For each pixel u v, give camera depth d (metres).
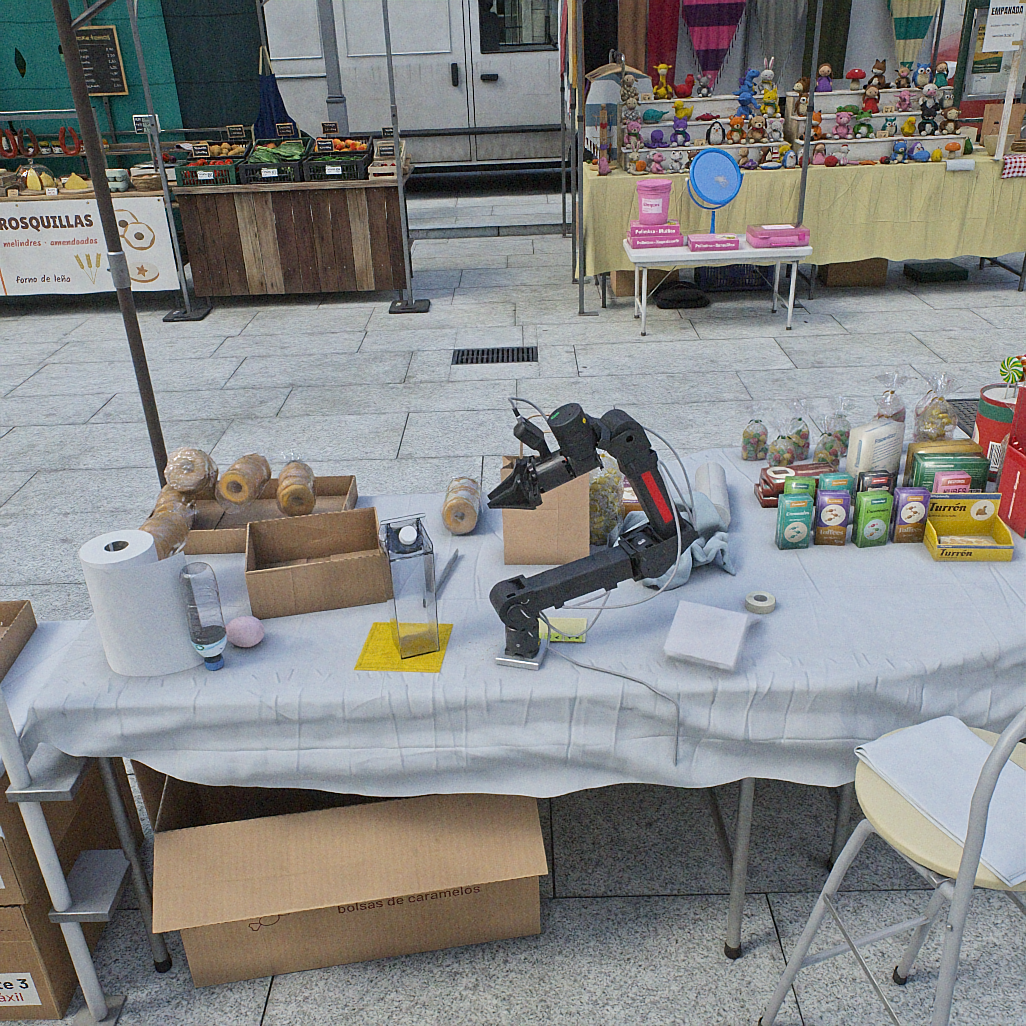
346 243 6.845
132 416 5.192
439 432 4.826
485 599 1.985
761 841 2.394
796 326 6.148
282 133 7.049
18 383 5.752
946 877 1.373
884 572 2.017
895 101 6.585
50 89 8.420
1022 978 2.039
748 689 1.706
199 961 2.061
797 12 7.988
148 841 2.476
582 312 6.574
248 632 1.832
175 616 1.761
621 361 5.681
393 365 5.782
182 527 1.999
